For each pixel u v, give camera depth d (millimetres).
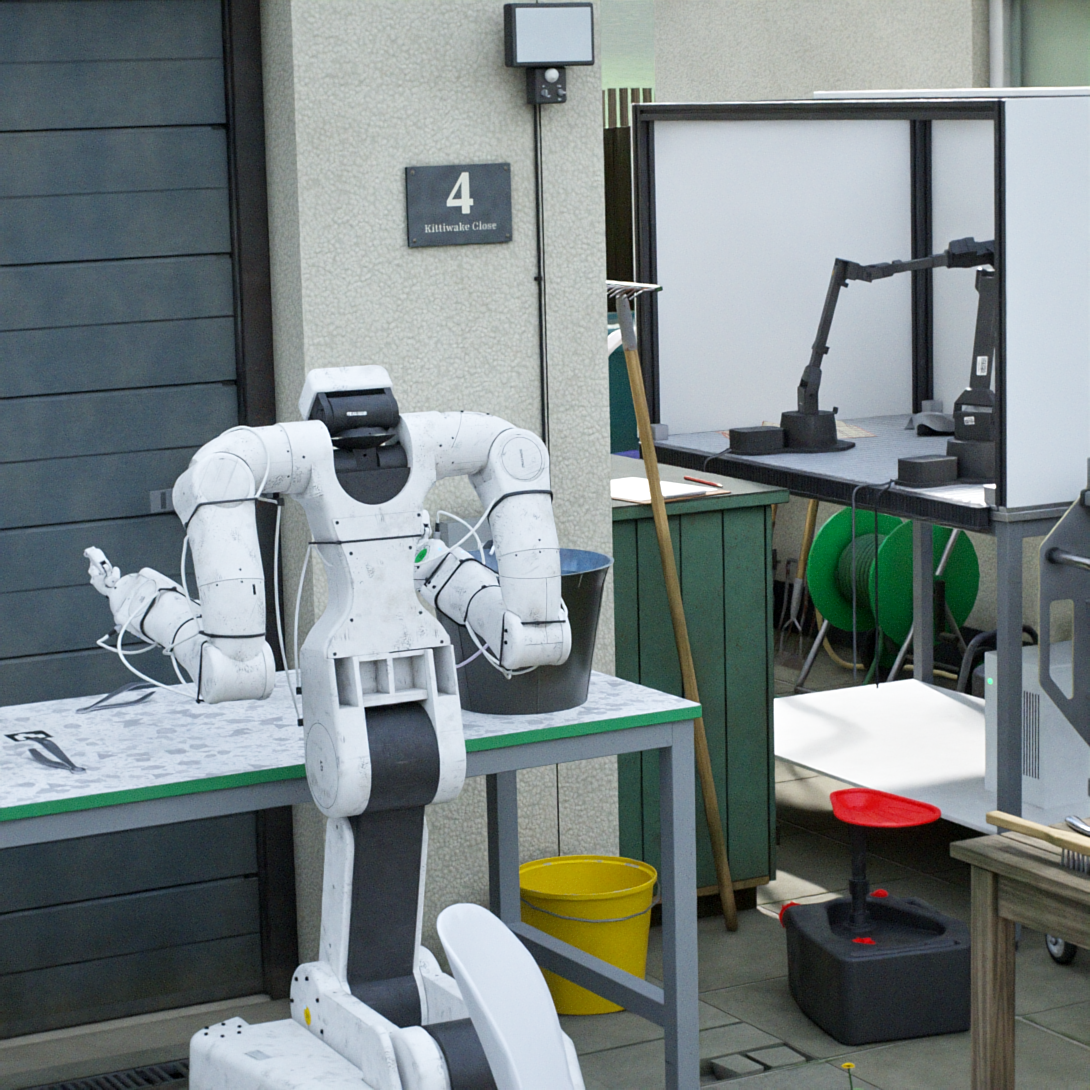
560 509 5744
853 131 7234
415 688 4290
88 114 5363
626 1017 5585
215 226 5509
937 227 7313
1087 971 5782
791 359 7236
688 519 6034
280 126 5439
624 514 5937
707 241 7083
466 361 5605
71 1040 5534
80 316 5406
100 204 5397
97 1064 5391
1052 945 5856
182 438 5533
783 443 6715
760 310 7177
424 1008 4394
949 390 7336
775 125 7129
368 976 4369
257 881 5725
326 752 4223
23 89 5299
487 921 3310
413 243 5511
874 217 7295
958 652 8641
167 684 5582
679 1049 4921
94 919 5572
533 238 5639
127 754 4590
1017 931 5926
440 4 5483
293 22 5349
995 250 5712
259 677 4092
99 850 5559
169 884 5637
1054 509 5817
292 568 5594
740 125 7083
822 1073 5234
